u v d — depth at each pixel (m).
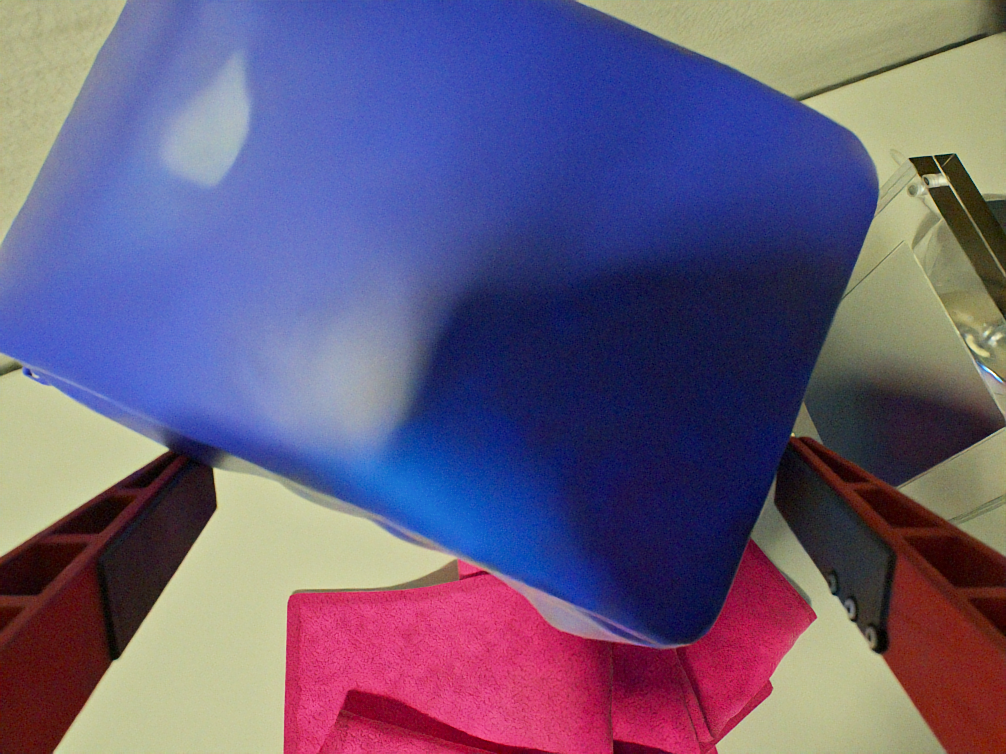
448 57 0.114
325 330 0.109
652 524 0.116
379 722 0.286
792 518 0.136
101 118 0.123
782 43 0.475
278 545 0.318
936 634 0.093
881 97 0.509
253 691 0.294
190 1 0.123
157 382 0.115
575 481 0.112
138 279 0.114
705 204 0.117
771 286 0.122
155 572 0.118
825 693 0.336
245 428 0.113
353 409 0.110
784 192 0.122
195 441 0.128
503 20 0.117
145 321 0.114
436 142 0.111
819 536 0.124
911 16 0.532
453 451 0.110
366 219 0.110
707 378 0.118
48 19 0.241
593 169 0.113
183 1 0.124
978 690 0.085
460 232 0.110
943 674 0.092
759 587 0.344
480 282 0.110
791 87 0.529
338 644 0.305
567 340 0.111
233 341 0.111
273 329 0.110
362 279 0.109
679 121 0.118
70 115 0.131
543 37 0.117
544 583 0.115
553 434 0.111
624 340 0.113
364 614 0.311
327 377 0.110
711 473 0.119
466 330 0.109
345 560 0.321
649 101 0.118
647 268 0.114
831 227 0.126
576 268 0.112
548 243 0.111
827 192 0.125
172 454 0.136
